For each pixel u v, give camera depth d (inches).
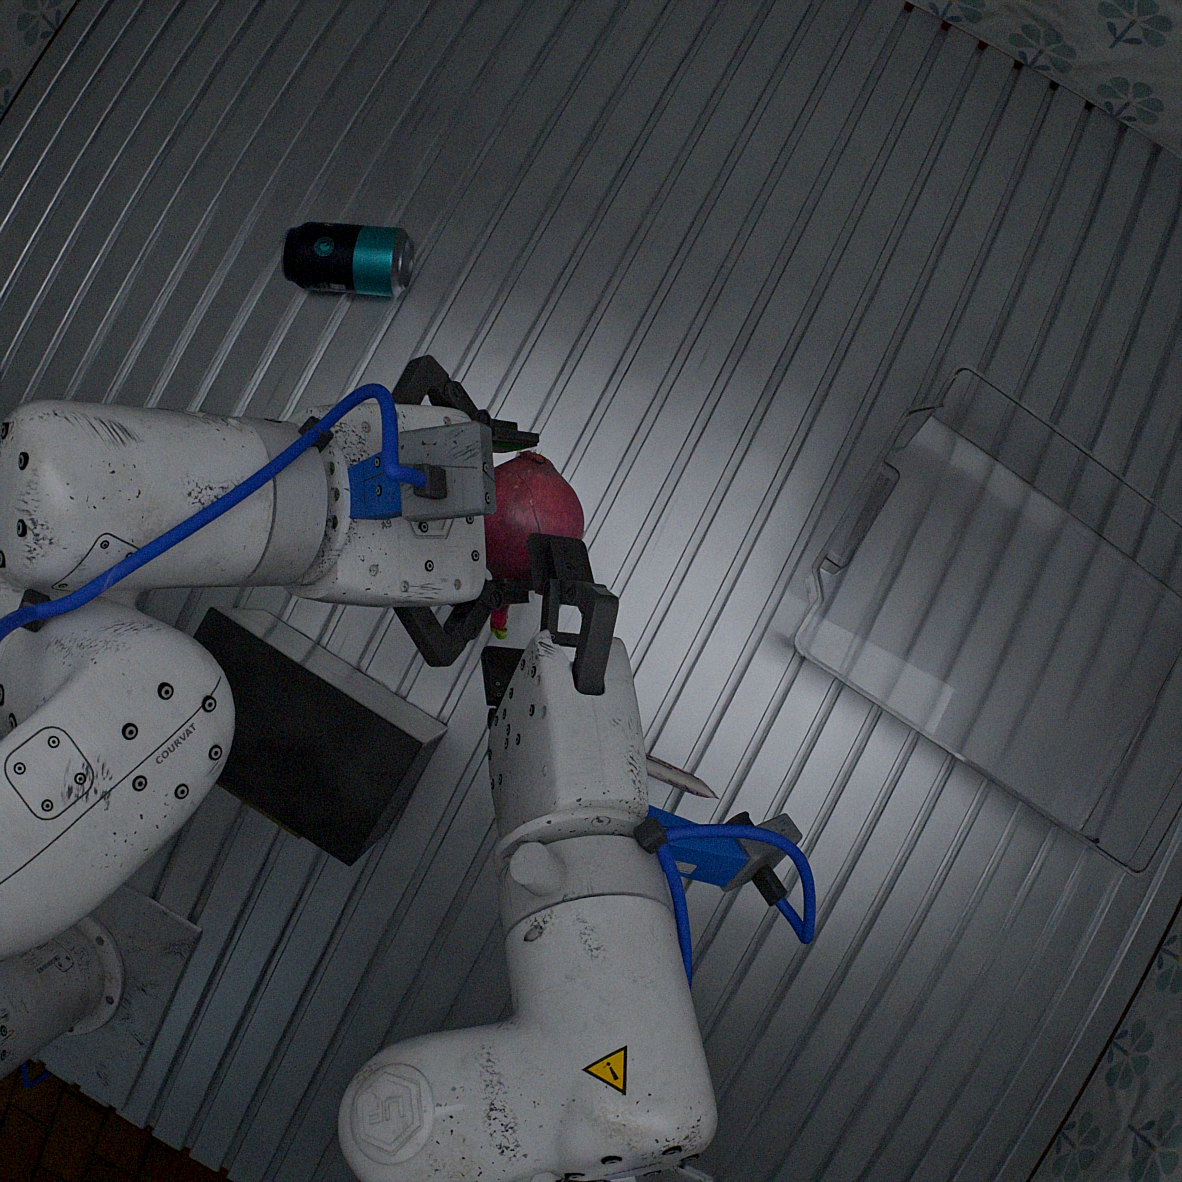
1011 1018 31.79
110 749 12.14
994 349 32.80
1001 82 32.97
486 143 33.23
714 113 32.89
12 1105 66.18
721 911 32.40
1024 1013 31.79
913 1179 31.57
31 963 27.54
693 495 32.41
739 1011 31.81
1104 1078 30.99
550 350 32.58
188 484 14.47
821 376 32.56
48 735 11.61
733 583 32.53
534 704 18.07
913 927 32.38
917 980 31.84
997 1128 31.63
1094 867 31.97
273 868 31.97
